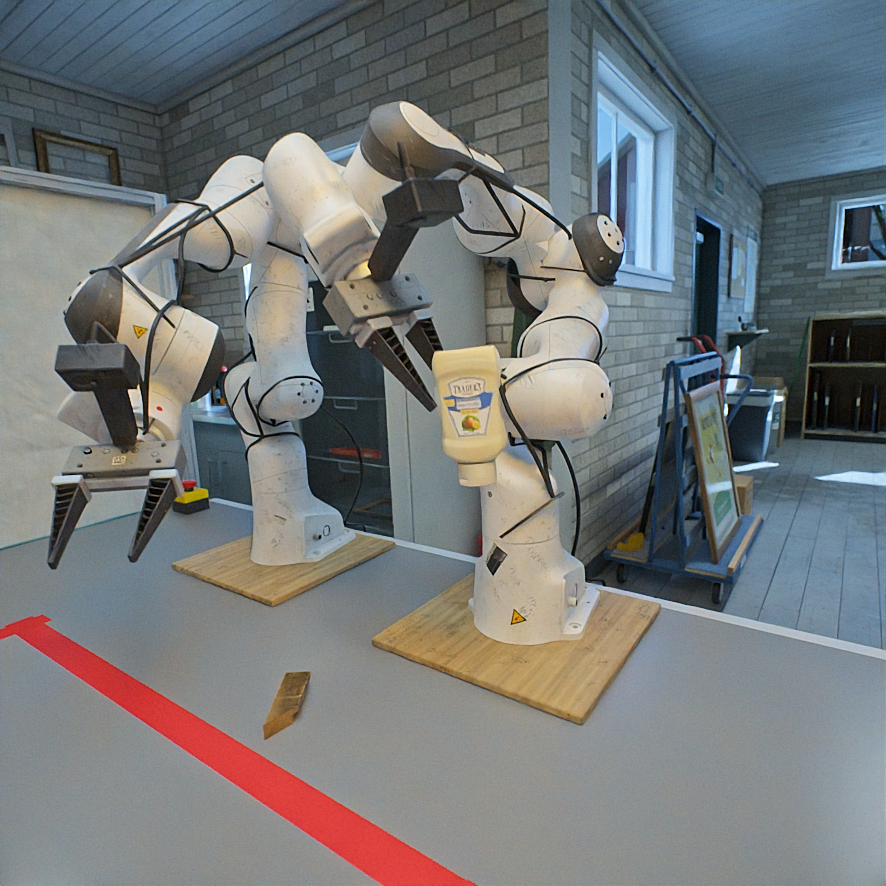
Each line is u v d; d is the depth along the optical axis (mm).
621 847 479
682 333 3918
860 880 442
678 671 721
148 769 592
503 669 721
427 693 698
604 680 690
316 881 461
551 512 773
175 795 556
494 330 2419
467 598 921
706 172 4140
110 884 466
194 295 3703
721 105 3941
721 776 550
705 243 4736
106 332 628
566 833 495
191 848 496
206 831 513
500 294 2373
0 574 1137
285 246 1020
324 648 811
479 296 2357
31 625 917
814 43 3127
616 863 465
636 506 3351
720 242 4679
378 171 646
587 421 698
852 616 2389
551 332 808
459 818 515
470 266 2288
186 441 1591
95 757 612
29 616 949
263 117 3039
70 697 721
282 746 617
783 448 5630
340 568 1067
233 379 1095
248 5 2550
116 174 3390
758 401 4968
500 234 824
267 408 1028
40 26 2641
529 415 721
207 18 2638
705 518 2551
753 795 526
